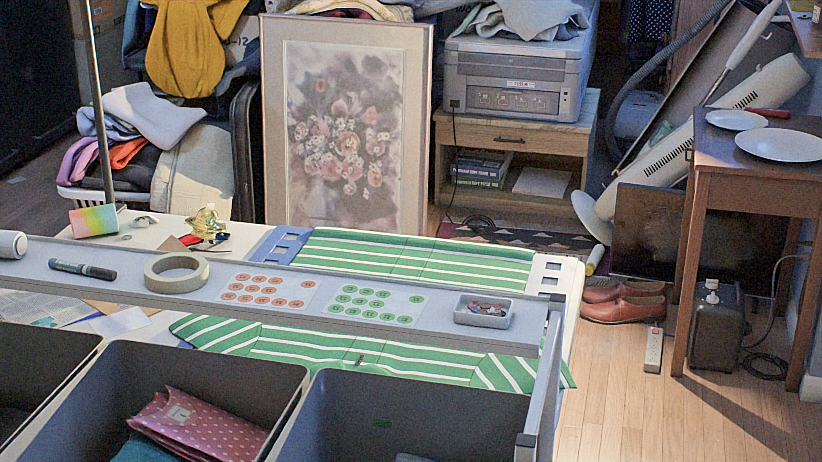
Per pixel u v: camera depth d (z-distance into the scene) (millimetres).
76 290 1649
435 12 4074
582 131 4031
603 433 2933
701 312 3130
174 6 3901
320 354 1915
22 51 4586
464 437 1758
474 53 4031
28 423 1629
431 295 1637
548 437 1708
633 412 3026
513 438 1736
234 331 1987
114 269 1709
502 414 1723
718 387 3147
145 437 1714
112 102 3730
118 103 3733
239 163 3602
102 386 1821
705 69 4032
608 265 3860
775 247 3496
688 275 3039
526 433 1317
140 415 1738
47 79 4801
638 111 4766
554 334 1538
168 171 3692
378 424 1783
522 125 4078
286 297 1626
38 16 4677
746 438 2917
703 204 2935
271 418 1832
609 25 6662
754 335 3425
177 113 3799
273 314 1579
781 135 3055
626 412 3026
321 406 1784
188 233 2403
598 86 5894
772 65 3585
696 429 2953
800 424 2979
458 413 1742
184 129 3720
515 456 1277
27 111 4672
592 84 5927
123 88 3793
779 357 3304
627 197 3591
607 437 2916
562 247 3987
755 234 3499
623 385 3153
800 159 2888
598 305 3517
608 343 3372
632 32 5655
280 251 2323
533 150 4136
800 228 3385
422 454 1791
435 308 1600
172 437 1685
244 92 3603
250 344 1945
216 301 1614
